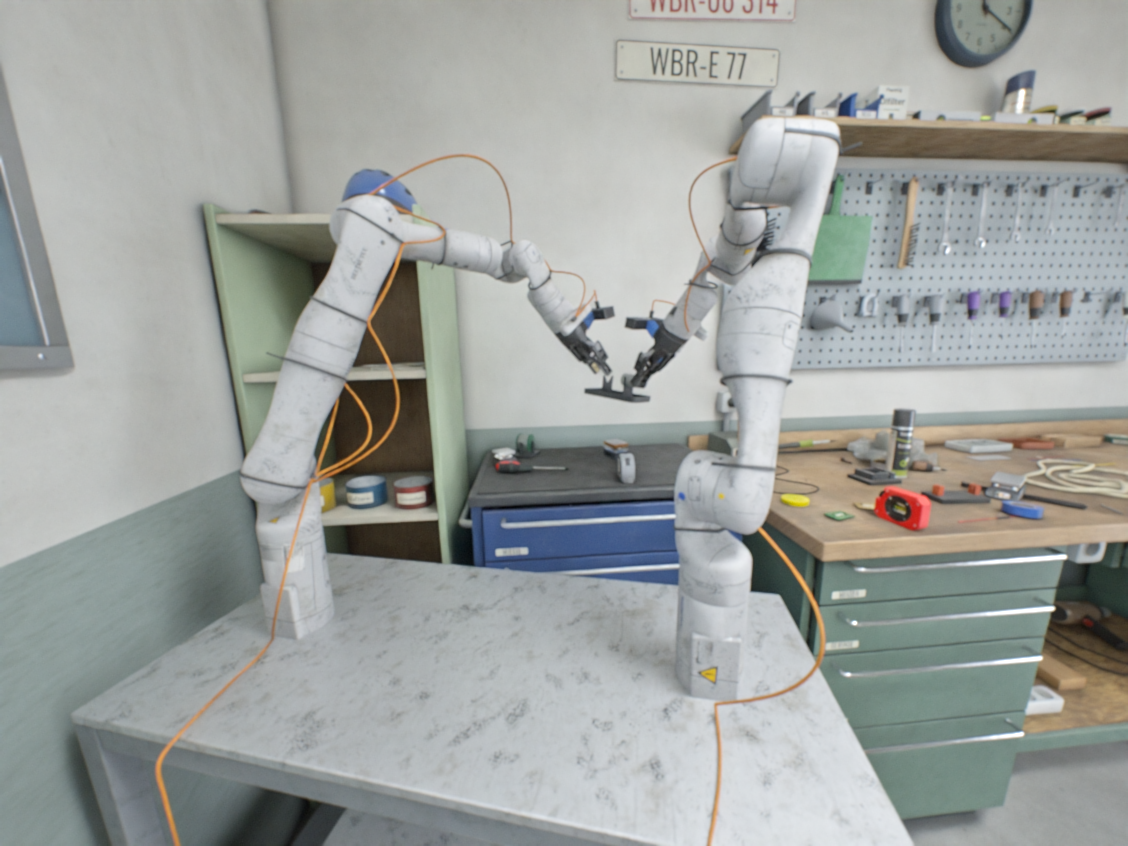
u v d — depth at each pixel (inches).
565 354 53.84
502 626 27.61
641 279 52.81
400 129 47.23
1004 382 60.08
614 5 46.65
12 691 20.64
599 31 47.03
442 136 47.74
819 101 50.48
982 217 52.42
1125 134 47.28
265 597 26.56
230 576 35.84
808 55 49.37
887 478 43.97
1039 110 50.03
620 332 53.89
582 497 38.02
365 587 32.56
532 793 17.12
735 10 47.66
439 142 47.83
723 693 21.29
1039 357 58.66
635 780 17.56
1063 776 47.18
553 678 23.13
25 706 21.14
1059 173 53.74
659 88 48.70
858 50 49.74
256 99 41.70
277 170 44.91
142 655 27.57
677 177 50.79
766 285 18.68
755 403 18.71
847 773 17.64
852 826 15.69
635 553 39.52
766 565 40.12
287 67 45.14
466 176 48.77
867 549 31.39
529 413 54.95
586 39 47.07
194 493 32.34
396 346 51.50
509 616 28.64
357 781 17.96
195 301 33.12
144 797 23.47
